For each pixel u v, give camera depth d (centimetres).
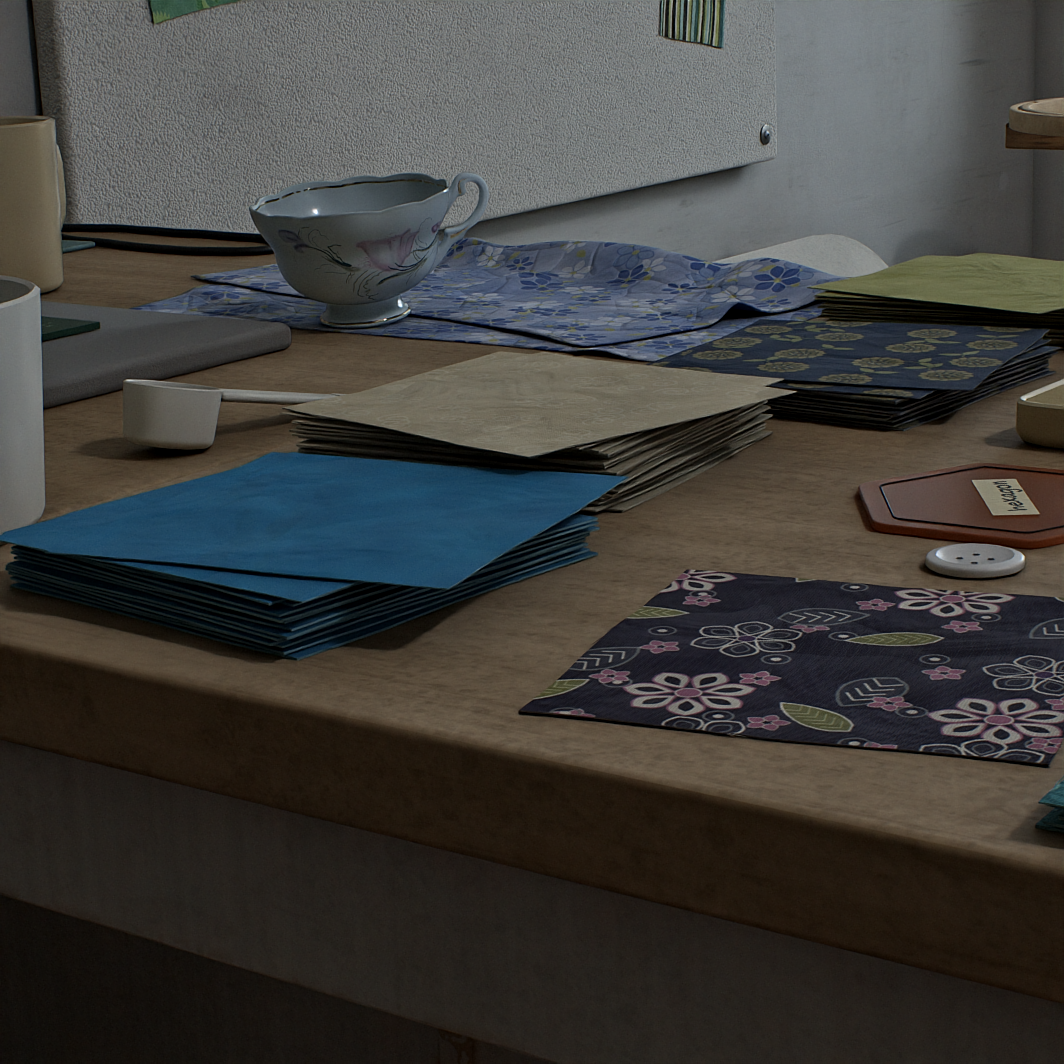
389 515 65.4
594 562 66.4
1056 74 310.5
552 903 56.5
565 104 216.7
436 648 59.0
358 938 60.8
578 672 56.4
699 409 75.1
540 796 51.3
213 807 62.9
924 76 285.0
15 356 69.6
